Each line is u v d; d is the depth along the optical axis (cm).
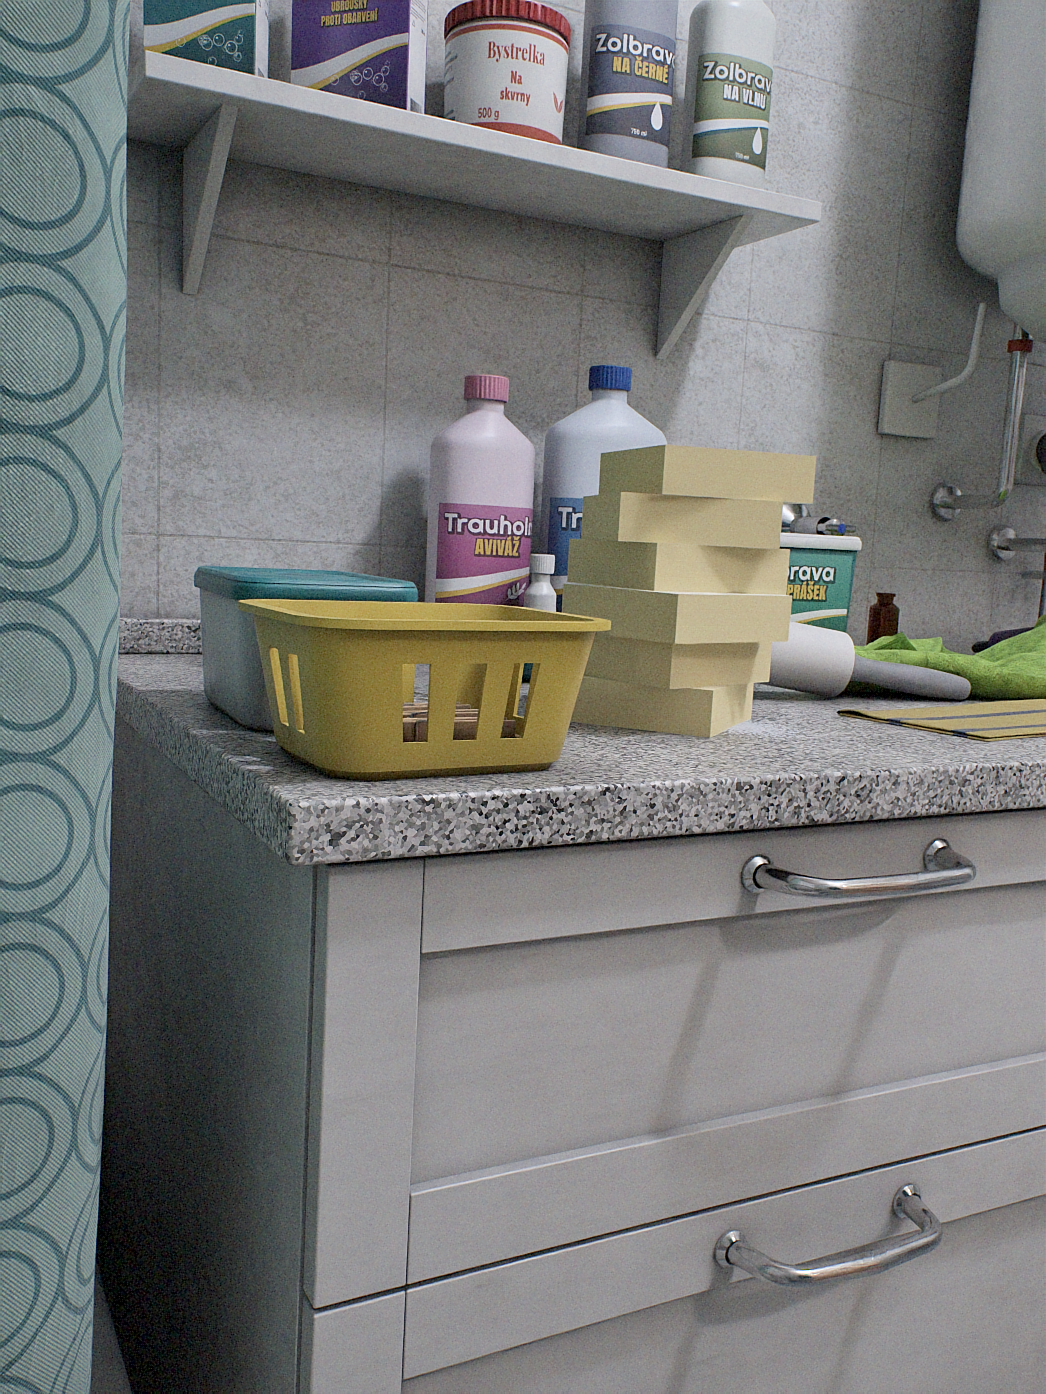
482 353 115.1
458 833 54.2
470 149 96.2
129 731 94.6
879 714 85.1
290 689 57.3
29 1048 46.9
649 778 59.6
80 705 46.9
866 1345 73.8
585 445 108.5
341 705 53.9
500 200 110.1
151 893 87.6
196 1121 75.5
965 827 70.6
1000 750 74.2
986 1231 77.5
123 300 46.9
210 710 74.1
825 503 136.5
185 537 104.9
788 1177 68.0
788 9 125.4
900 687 96.9
